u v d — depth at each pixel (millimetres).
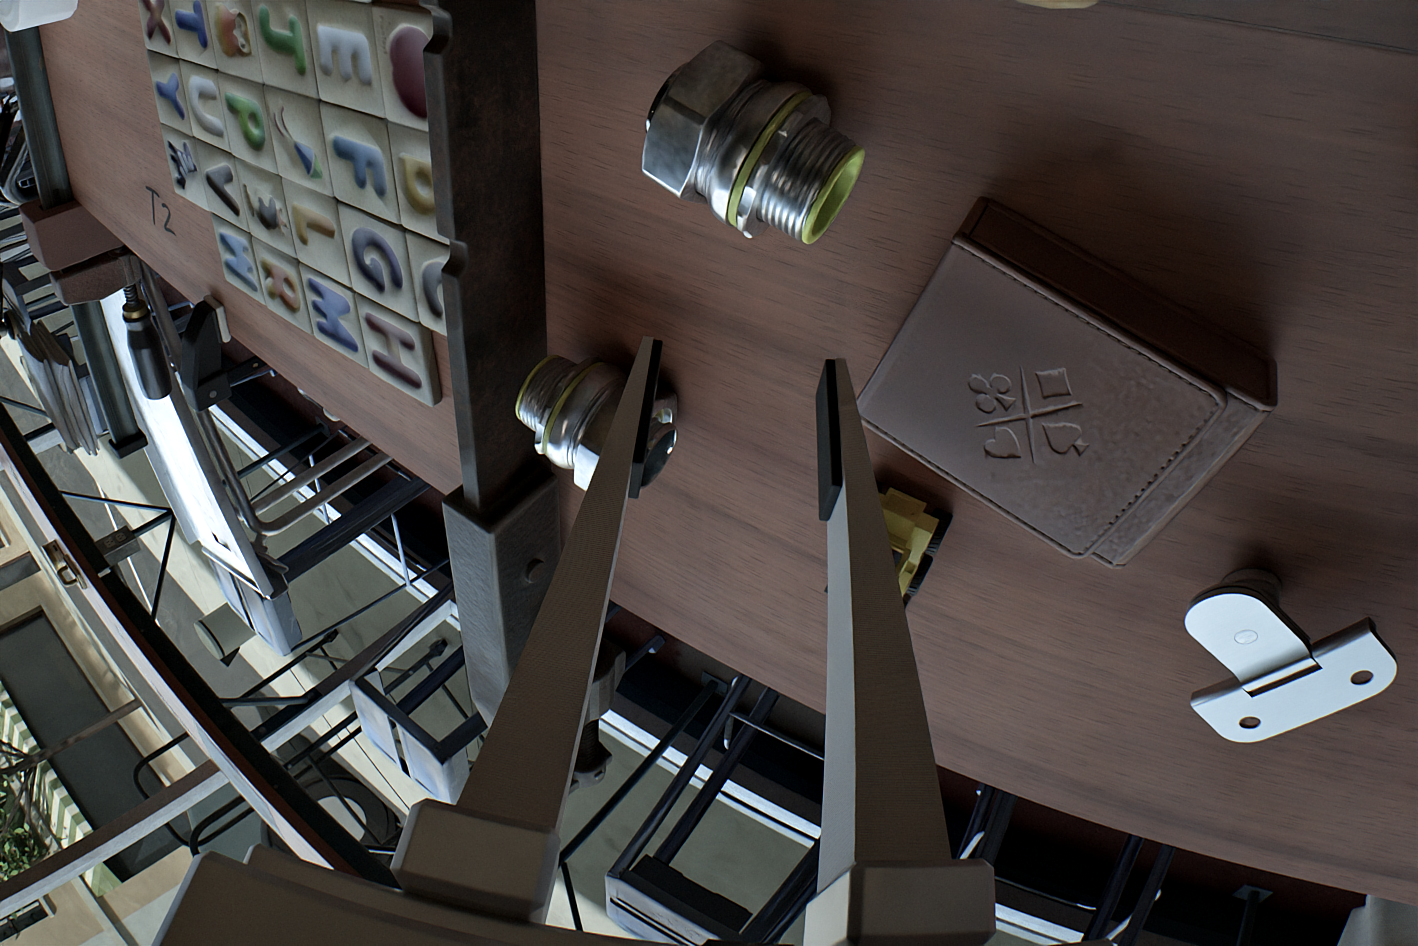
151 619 1835
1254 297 180
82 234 810
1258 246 178
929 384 219
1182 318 188
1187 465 174
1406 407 150
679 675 1991
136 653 1775
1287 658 156
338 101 416
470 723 1466
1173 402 173
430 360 423
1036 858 1264
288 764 2234
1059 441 195
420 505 2648
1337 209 163
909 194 244
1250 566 179
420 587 2400
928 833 73
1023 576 235
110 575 1960
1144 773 206
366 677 1609
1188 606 179
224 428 3337
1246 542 183
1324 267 166
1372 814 141
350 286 453
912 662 98
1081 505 192
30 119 776
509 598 356
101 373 860
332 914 60
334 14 402
